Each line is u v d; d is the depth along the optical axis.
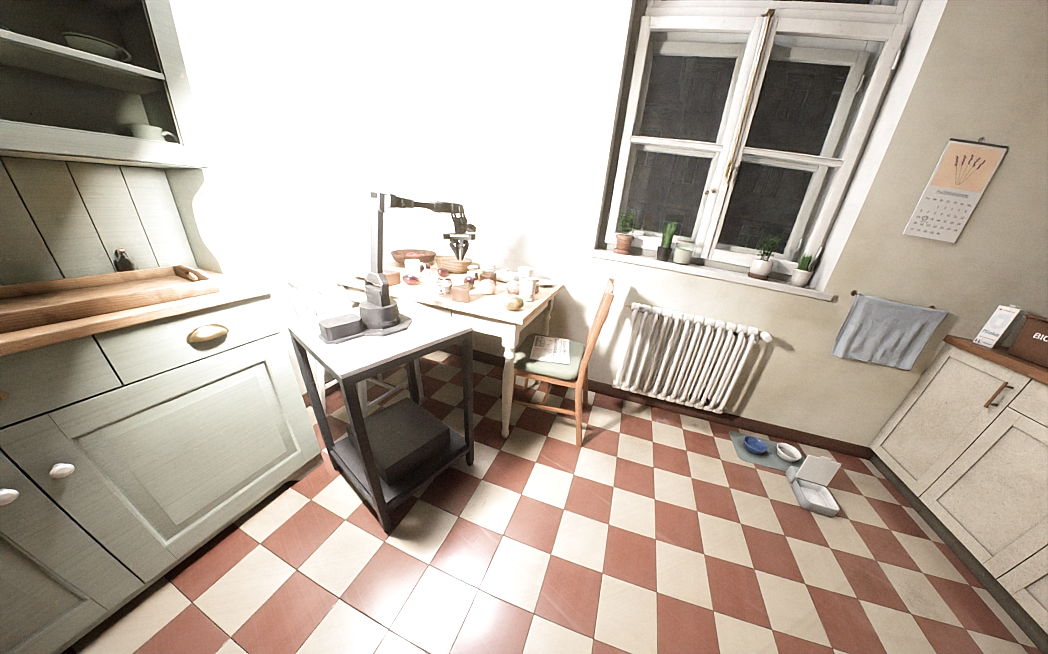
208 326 0.738
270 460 0.986
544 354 1.491
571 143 1.499
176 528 0.738
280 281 1.289
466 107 1.587
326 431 1.120
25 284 0.574
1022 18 0.800
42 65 0.525
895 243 1.195
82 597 0.567
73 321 0.515
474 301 1.305
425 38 1.500
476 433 1.549
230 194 1.025
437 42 1.491
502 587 0.892
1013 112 0.899
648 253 1.739
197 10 0.796
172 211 0.862
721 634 0.805
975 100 0.928
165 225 0.854
